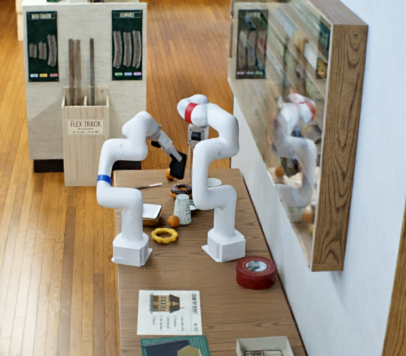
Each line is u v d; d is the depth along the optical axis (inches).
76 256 189.96
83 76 220.93
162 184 155.10
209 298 120.68
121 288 122.44
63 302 172.59
